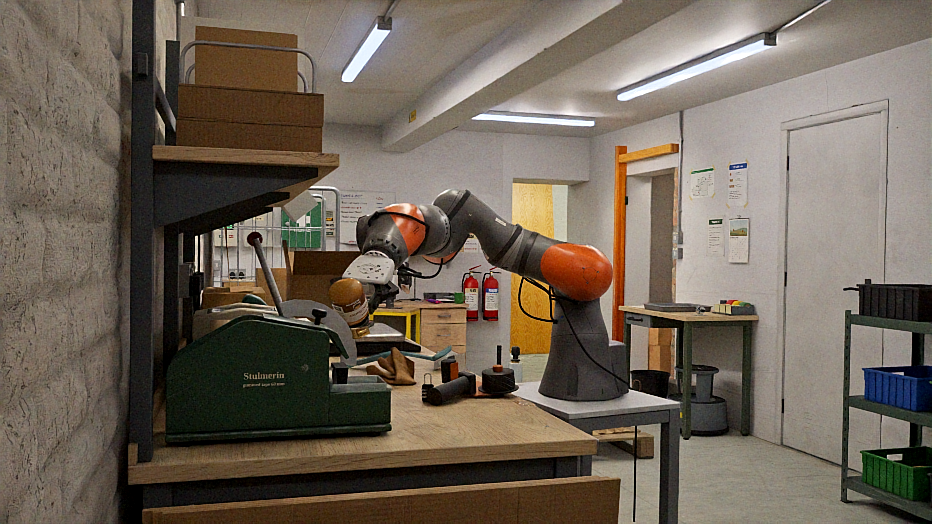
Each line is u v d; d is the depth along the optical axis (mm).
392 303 6159
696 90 5255
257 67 1462
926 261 3904
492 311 7160
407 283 6642
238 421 1255
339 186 6910
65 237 753
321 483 1210
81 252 841
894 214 4095
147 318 1132
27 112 616
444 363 1746
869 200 4274
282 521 965
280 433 1262
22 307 602
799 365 4786
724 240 5495
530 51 3533
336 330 1412
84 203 860
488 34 3950
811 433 4683
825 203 4589
